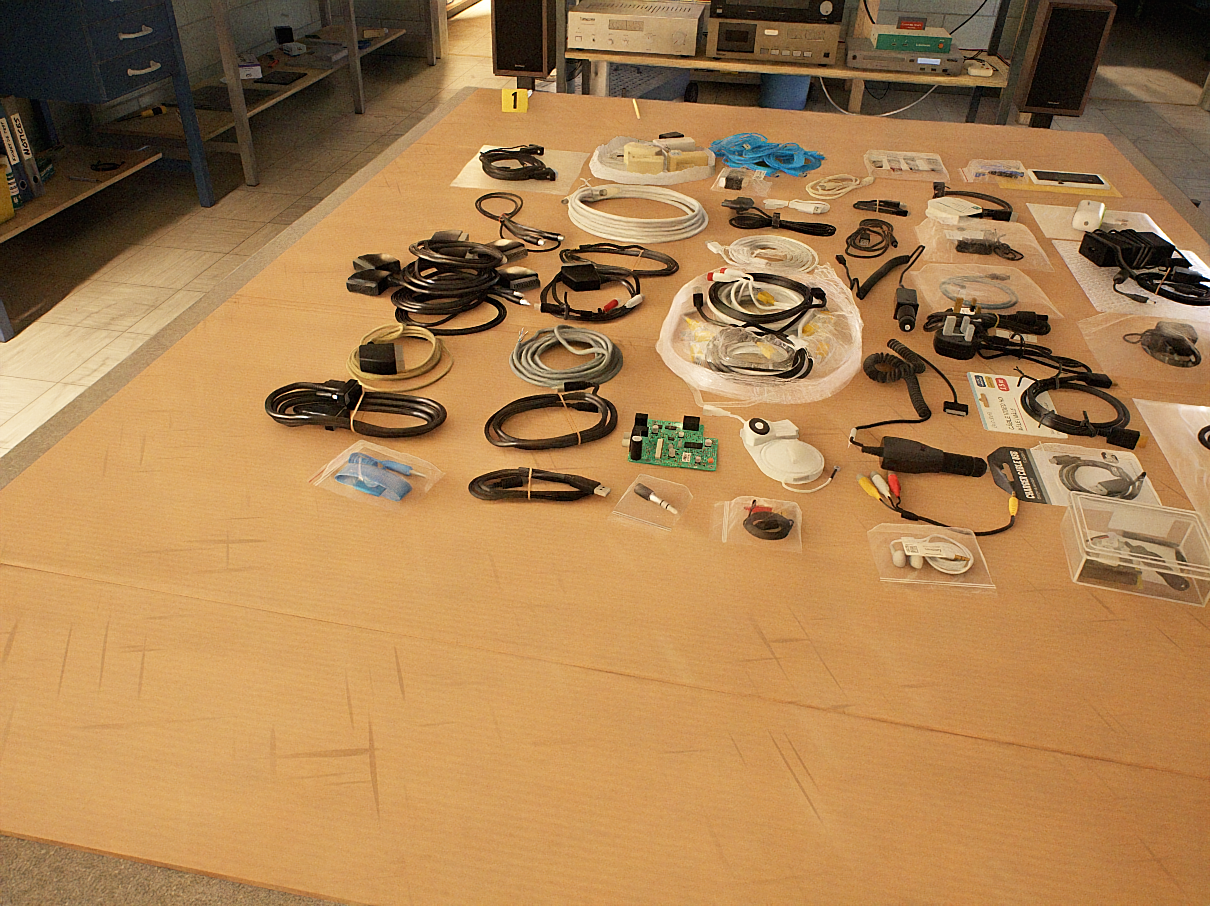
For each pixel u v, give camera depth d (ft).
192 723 2.161
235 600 2.501
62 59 9.375
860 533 2.797
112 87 9.594
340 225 4.738
